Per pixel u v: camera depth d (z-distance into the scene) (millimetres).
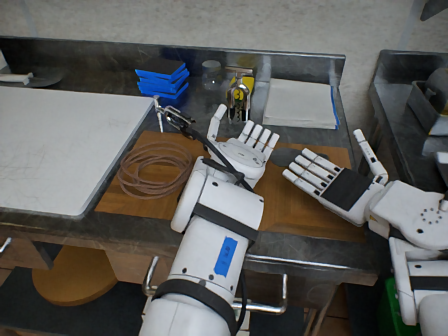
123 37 1082
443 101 779
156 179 709
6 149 776
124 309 1145
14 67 1164
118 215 635
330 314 1368
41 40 1100
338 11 933
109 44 1072
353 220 525
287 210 640
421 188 662
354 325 1092
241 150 480
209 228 354
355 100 1104
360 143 613
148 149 782
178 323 292
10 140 804
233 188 388
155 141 807
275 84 1013
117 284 1218
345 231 601
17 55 1151
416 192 455
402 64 975
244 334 1059
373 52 992
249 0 950
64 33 1105
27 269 1267
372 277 549
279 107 917
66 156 755
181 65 987
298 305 670
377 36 961
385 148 1211
